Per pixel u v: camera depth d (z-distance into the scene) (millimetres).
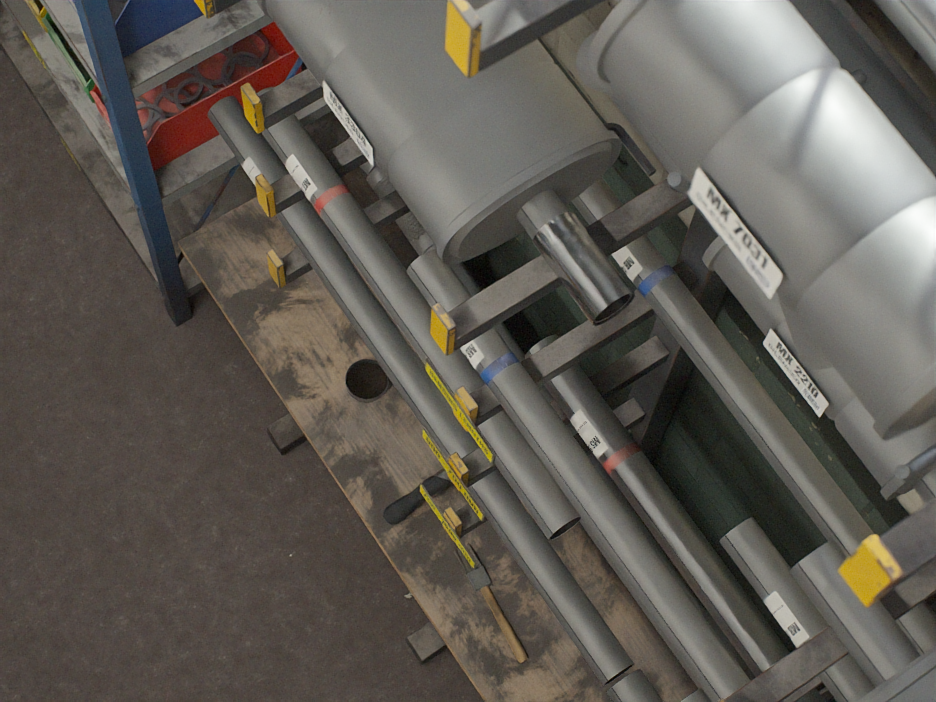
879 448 1707
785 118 1163
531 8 1280
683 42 1189
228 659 3161
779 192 1161
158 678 3145
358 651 3175
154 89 2985
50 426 3300
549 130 1779
